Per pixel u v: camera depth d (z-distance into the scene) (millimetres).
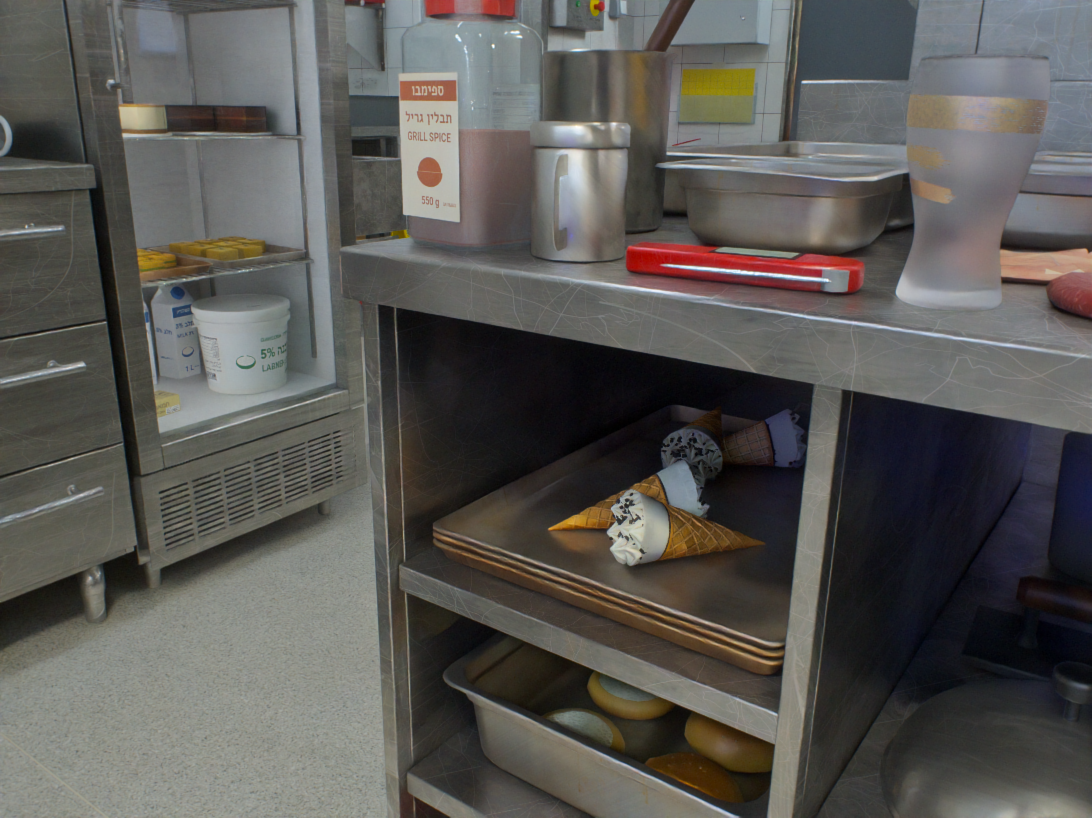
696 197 727
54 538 1685
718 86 3959
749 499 922
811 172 657
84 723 1566
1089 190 710
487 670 907
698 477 939
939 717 689
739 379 1363
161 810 1377
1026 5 1270
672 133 4143
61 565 1706
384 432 769
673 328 560
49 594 1973
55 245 1586
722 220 719
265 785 1431
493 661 918
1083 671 637
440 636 887
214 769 1464
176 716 1588
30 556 1655
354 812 1380
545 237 660
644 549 757
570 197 643
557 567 740
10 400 1575
